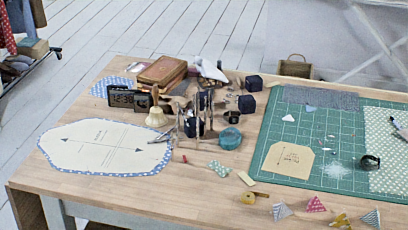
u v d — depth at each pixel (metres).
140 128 1.740
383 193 1.466
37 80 3.825
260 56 4.188
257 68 4.009
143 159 1.598
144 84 1.920
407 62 3.553
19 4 3.455
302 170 1.556
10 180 1.506
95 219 1.567
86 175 1.534
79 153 1.619
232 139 1.666
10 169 2.924
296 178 1.526
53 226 1.626
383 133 1.727
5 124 3.319
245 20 4.832
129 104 1.844
